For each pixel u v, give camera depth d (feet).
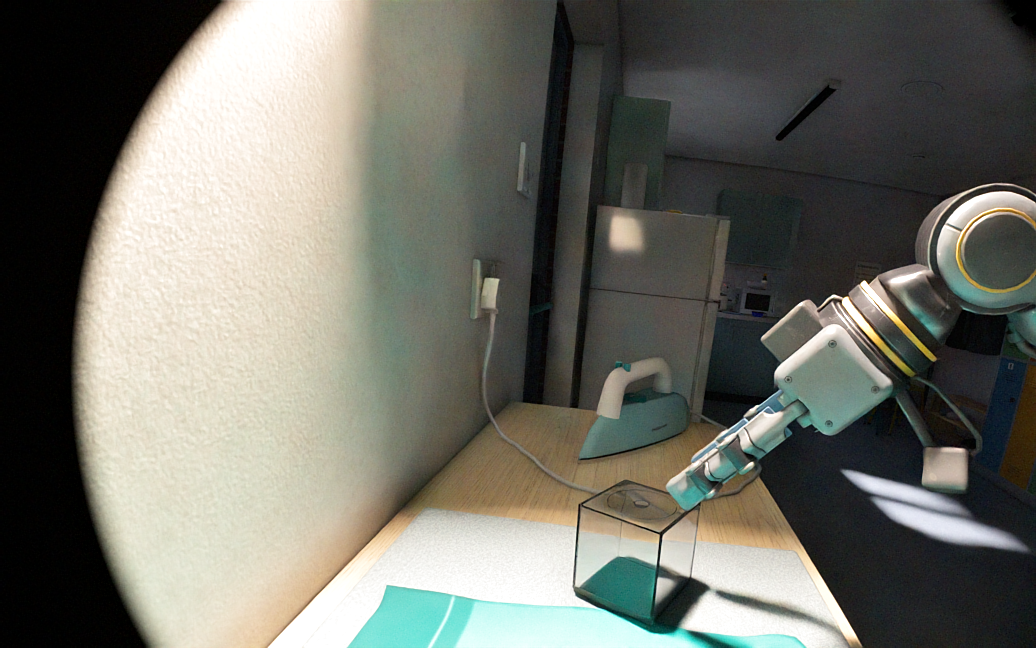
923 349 0.804
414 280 1.612
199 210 0.719
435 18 1.440
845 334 0.838
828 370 0.853
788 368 0.891
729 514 1.931
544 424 2.806
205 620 0.793
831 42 7.229
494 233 2.453
